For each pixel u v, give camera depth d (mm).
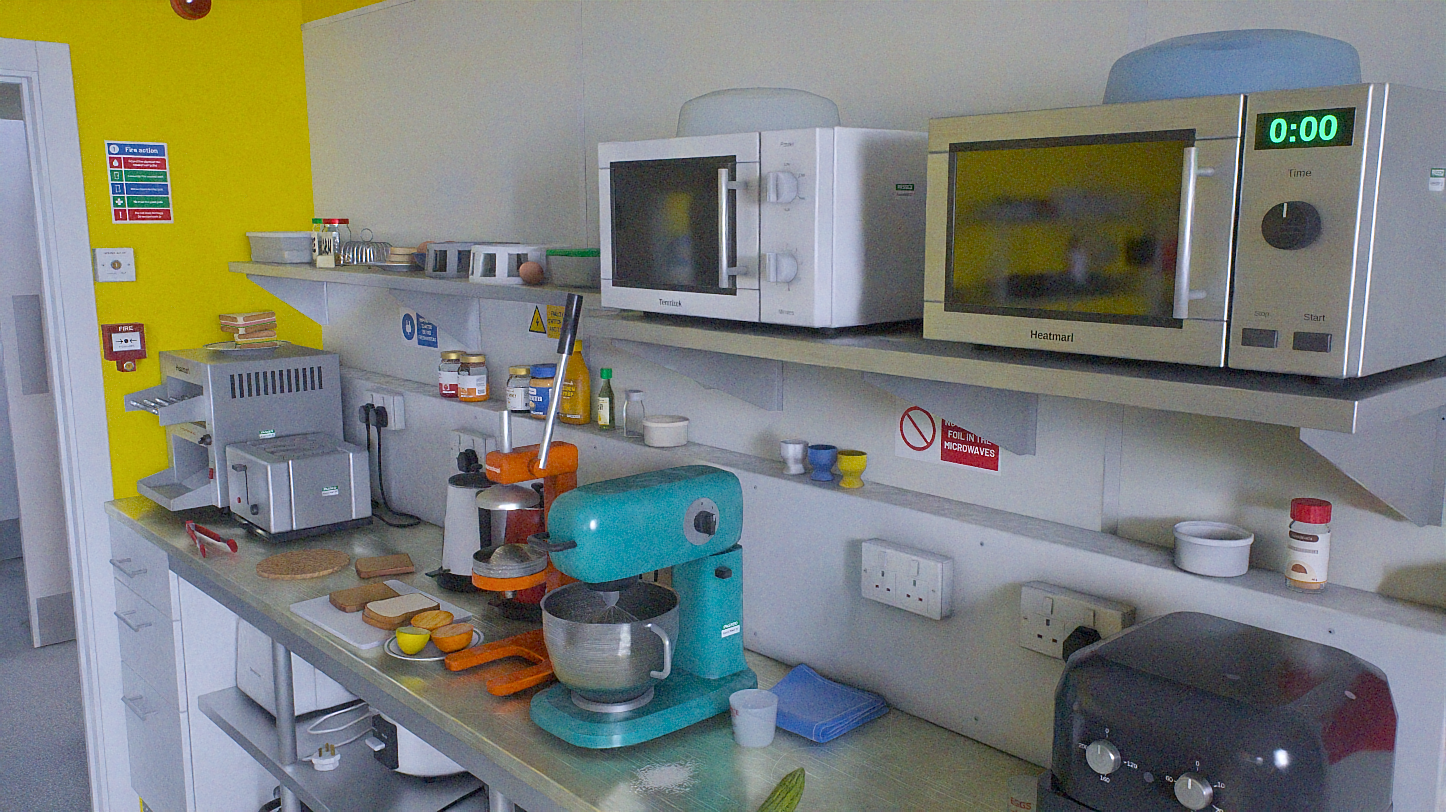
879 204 1500
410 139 2936
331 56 3207
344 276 2705
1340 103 978
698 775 1592
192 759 2863
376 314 3189
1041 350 1331
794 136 1439
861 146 1464
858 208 1474
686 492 1737
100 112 3013
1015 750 1640
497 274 2253
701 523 1735
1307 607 1320
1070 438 1634
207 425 2910
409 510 2951
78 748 3694
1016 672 1623
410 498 2939
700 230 1603
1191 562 1423
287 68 3311
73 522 3127
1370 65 1305
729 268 1510
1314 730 1056
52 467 4483
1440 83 1258
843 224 1459
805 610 1922
